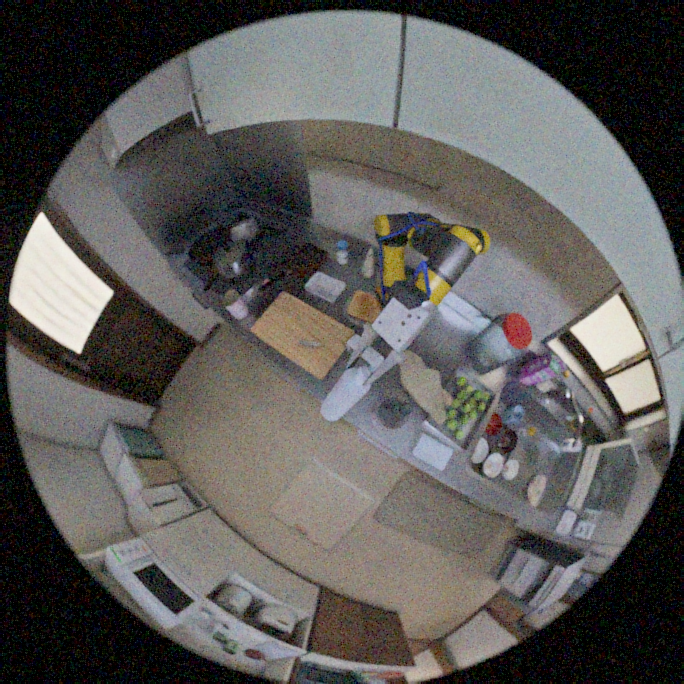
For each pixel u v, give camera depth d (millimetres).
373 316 816
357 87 128
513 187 336
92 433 756
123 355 1042
